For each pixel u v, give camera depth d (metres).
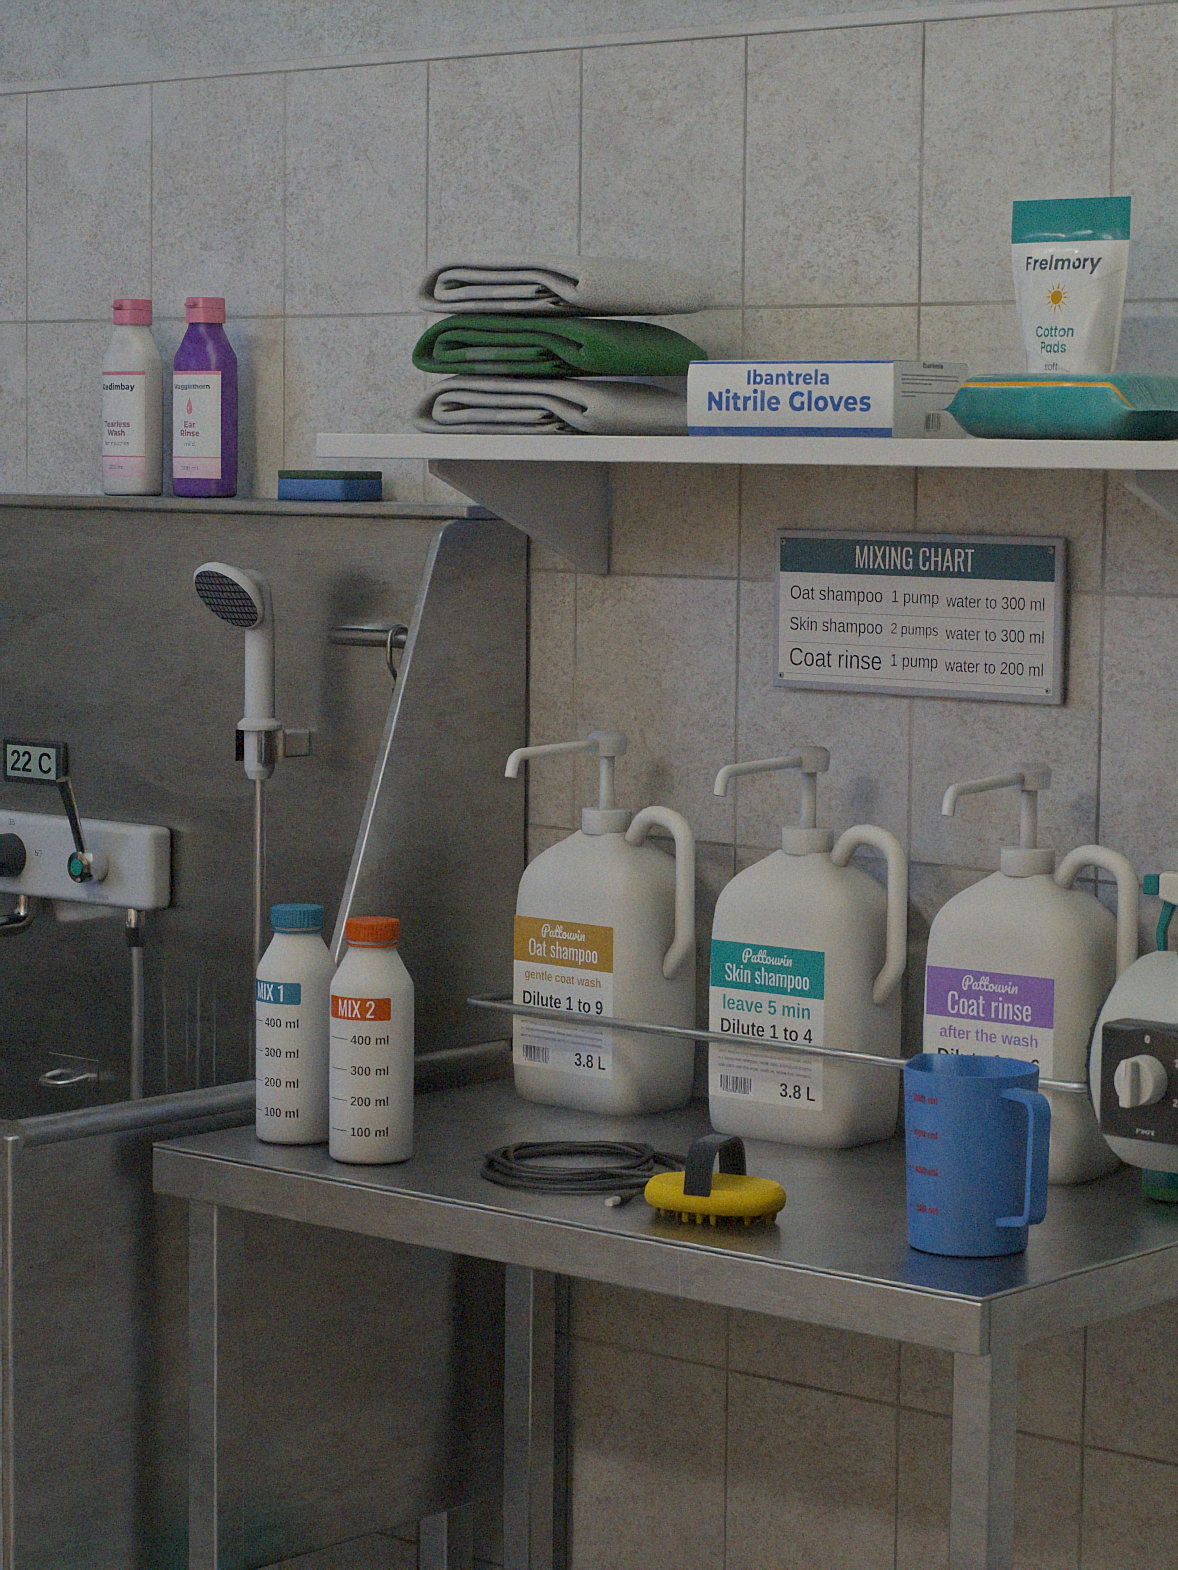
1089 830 3.260
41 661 4.105
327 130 3.802
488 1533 3.778
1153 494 2.942
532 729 3.672
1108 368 3.090
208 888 3.955
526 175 3.633
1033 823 3.185
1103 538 3.233
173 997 4.001
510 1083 3.613
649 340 3.353
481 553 3.601
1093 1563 3.304
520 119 3.633
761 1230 2.947
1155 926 3.222
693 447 3.127
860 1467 3.466
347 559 3.793
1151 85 3.172
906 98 3.337
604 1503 3.674
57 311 4.083
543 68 3.610
